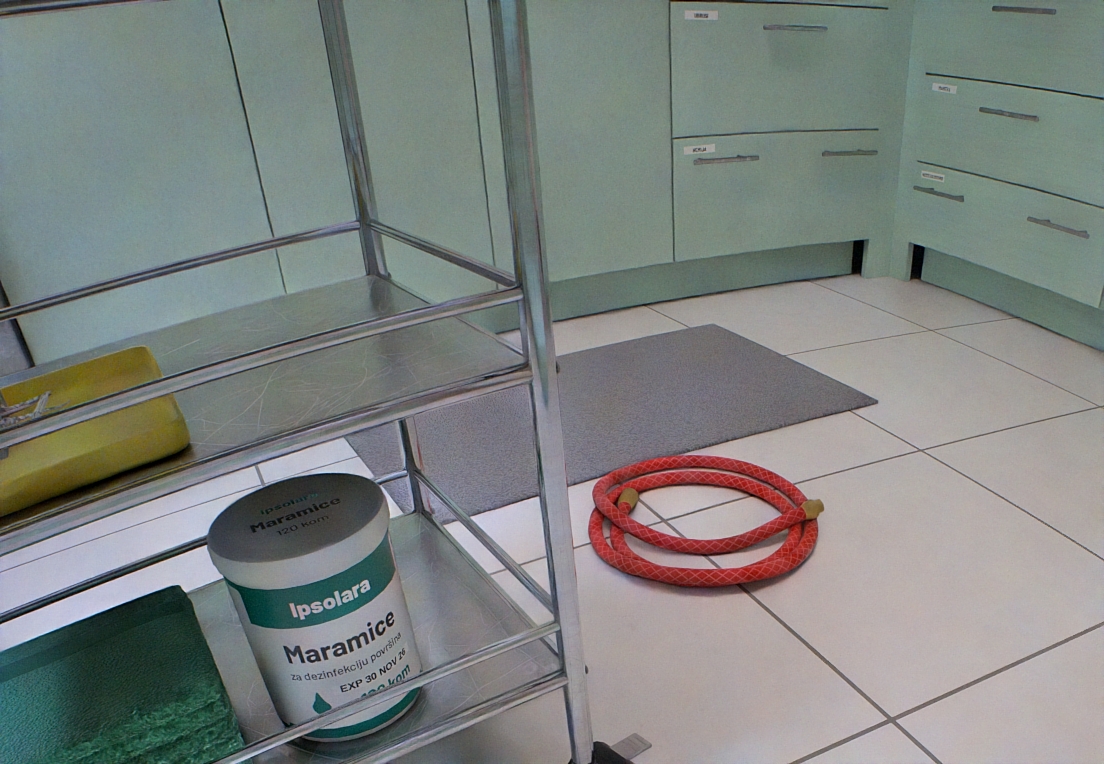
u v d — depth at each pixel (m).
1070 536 1.104
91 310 1.259
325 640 0.538
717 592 1.005
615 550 1.055
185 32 1.091
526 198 0.420
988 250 1.747
